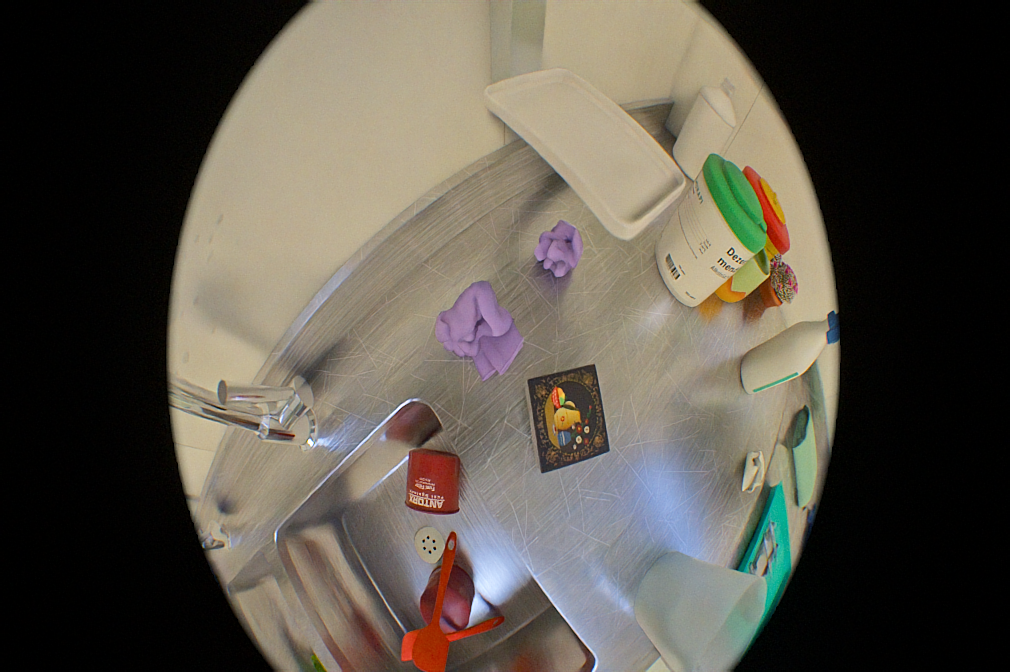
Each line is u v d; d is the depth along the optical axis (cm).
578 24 16.0
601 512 24.1
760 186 18.9
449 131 20.9
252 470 23.2
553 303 29.4
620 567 22.4
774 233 18.2
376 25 8.5
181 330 7.0
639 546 22.9
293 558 23.8
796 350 14.9
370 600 34.8
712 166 16.6
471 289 25.0
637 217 14.3
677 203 34.6
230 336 14.1
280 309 19.1
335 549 35.1
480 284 25.7
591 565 22.7
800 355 14.2
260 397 12.7
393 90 13.9
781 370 18.1
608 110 17.1
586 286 30.0
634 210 14.4
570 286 29.9
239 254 11.4
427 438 46.7
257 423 15.9
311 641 17.3
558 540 23.5
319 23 5.3
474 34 13.5
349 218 20.0
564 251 27.0
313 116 10.5
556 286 29.9
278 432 18.7
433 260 30.6
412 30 10.5
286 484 23.4
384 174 19.6
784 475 22.6
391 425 28.5
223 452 17.1
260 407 16.9
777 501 21.3
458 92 17.8
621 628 20.2
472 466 25.3
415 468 37.1
